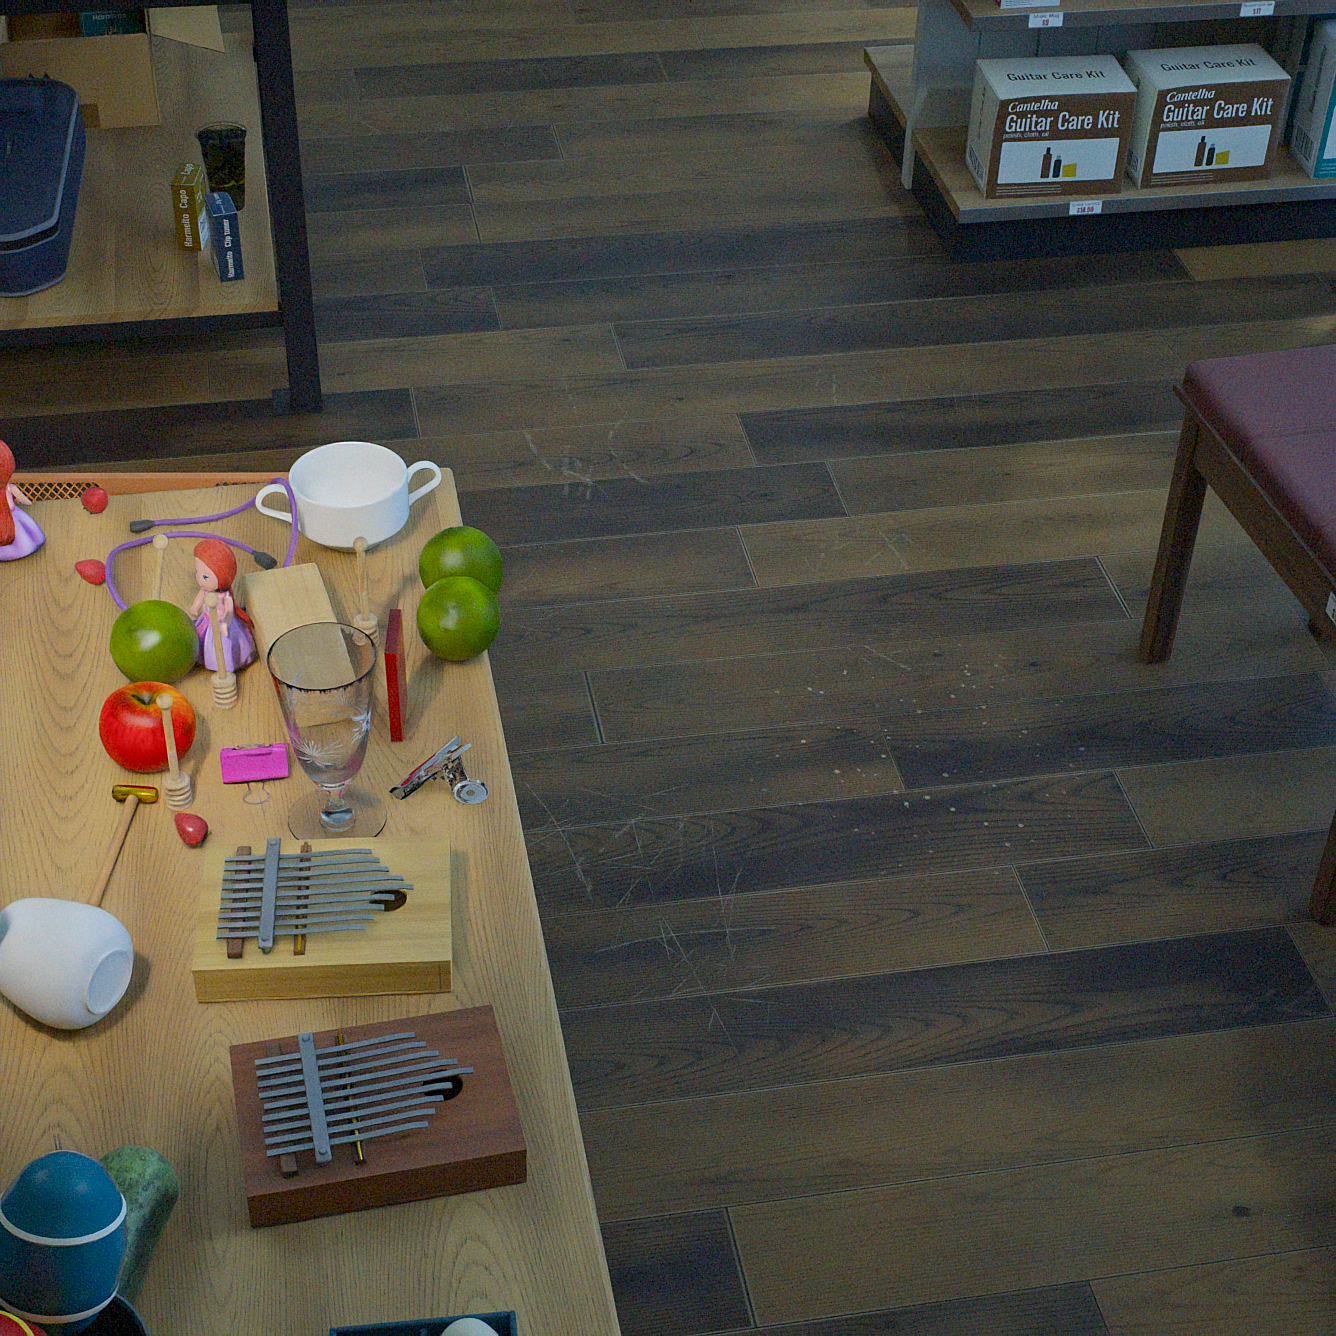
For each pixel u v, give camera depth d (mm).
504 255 4178
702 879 2922
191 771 1801
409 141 4528
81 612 1956
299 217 3524
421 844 1694
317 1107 1482
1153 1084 2674
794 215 4325
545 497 3579
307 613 1889
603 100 4694
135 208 3844
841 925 2864
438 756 1803
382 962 1600
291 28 4935
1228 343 3996
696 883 2916
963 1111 2635
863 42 4949
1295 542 2758
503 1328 1384
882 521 3550
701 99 4709
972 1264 2470
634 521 3534
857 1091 2655
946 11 4195
